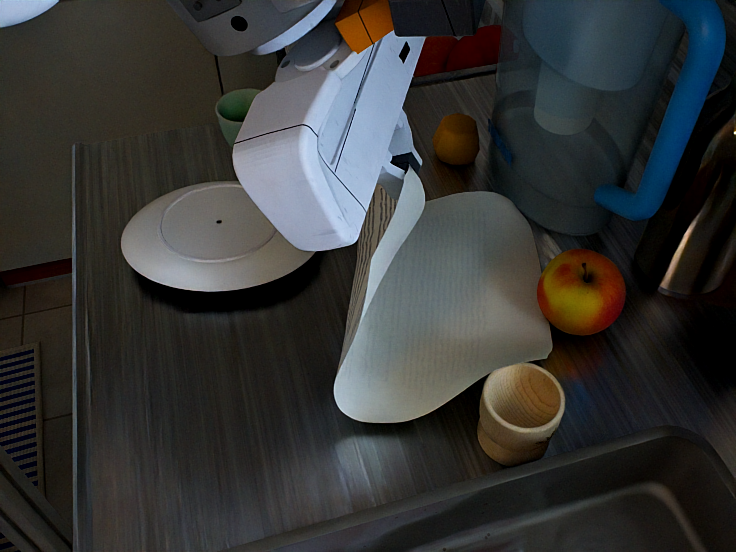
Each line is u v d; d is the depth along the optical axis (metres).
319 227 0.384
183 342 0.528
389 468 0.461
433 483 0.454
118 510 0.446
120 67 1.333
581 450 0.408
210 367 0.514
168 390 0.502
